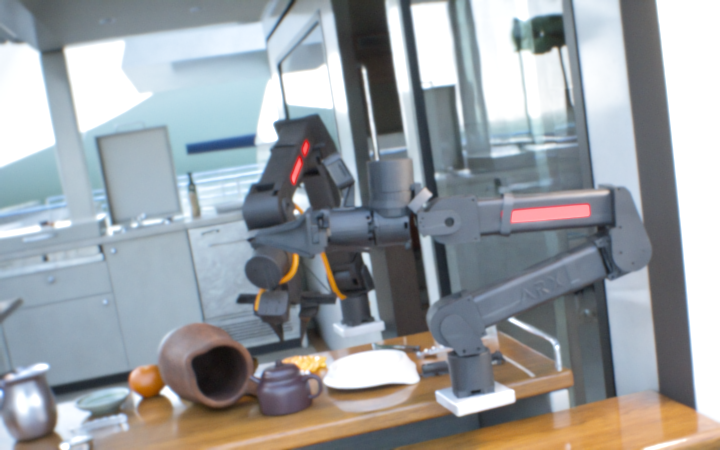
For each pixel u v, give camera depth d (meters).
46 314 5.311
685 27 1.234
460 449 1.300
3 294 5.225
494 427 1.372
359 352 1.703
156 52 7.797
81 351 5.400
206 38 7.910
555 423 1.351
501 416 1.676
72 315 5.353
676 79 1.243
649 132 1.316
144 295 5.453
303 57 5.983
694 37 1.240
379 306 3.767
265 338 5.699
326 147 1.666
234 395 1.429
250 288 5.622
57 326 5.339
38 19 4.500
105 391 1.583
